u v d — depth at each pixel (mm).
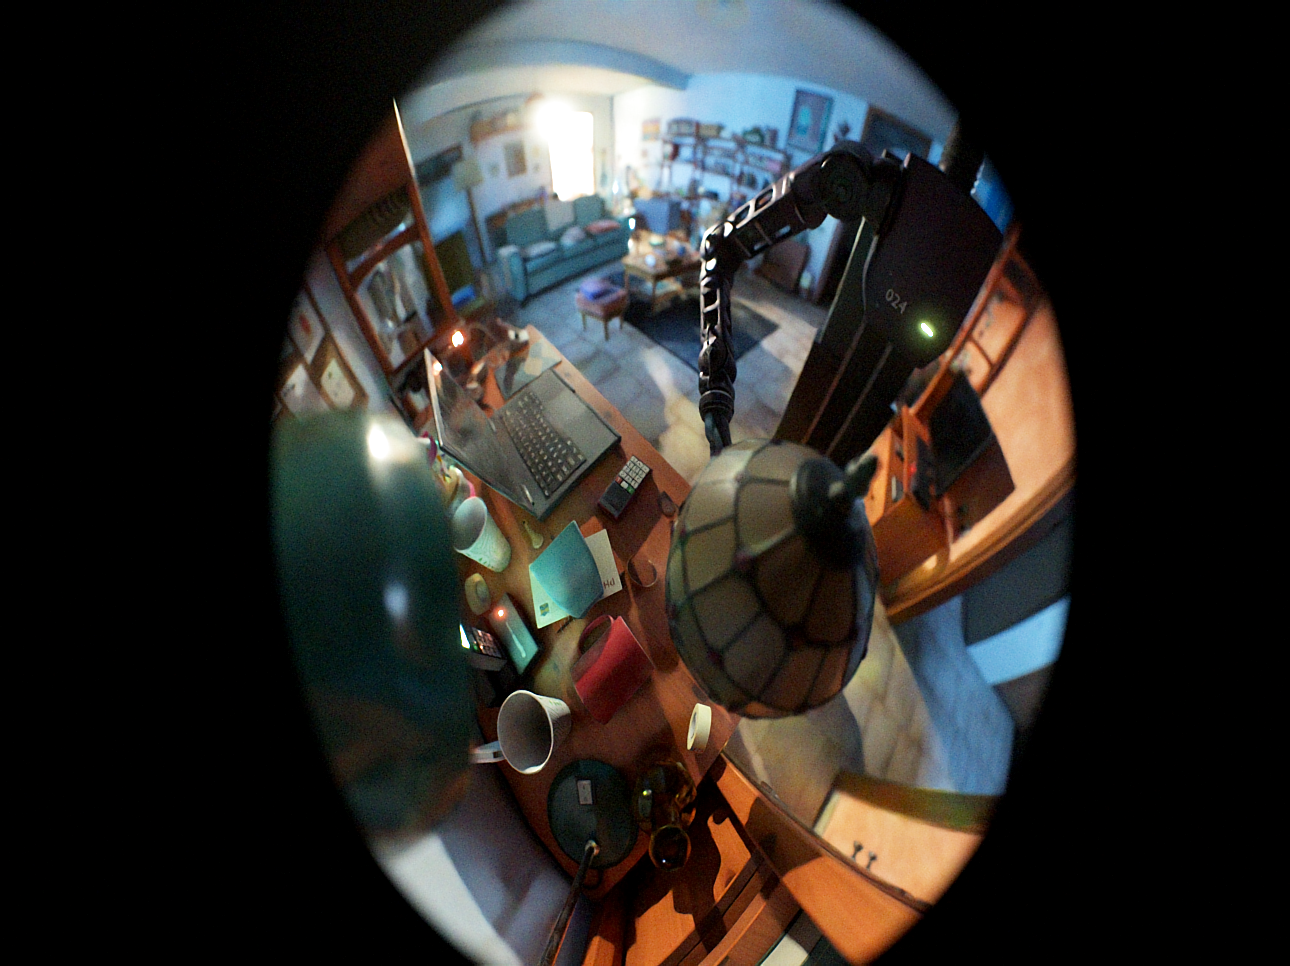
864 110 1088
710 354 384
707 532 149
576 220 2549
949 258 133
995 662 658
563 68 1217
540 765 191
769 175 2534
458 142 1624
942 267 147
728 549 134
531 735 242
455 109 1182
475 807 158
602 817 216
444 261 1471
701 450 1530
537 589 361
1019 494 360
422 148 1194
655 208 3011
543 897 129
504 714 205
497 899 86
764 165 2323
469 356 630
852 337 423
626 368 1856
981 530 562
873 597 119
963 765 538
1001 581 759
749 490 142
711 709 318
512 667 286
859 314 385
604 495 451
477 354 1932
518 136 2349
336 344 167
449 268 1547
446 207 3024
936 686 856
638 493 476
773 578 117
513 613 323
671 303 2483
